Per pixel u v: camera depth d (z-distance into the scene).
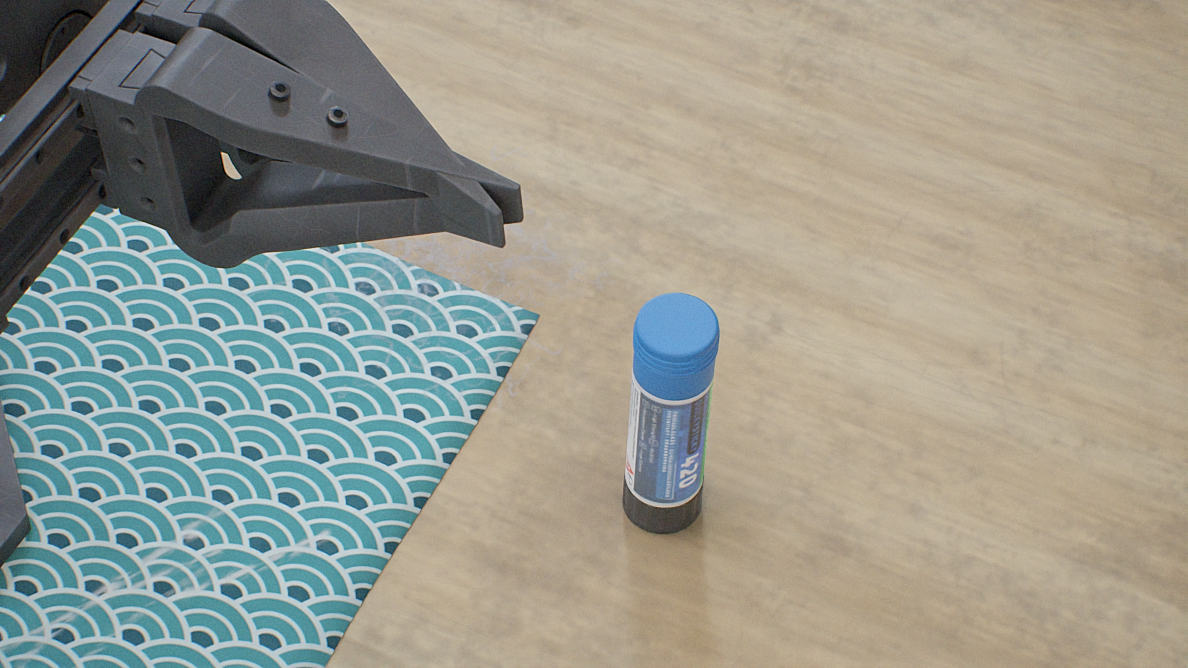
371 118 0.578
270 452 0.920
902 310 0.965
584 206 0.990
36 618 0.877
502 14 1.048
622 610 0.886
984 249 0.983
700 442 0.873
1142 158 1.012
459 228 0.586
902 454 0.927
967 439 0.932
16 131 0.576
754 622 0.885
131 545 0.895
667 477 0.880
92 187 0.602
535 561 0.897
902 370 0.949
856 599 0.891
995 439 0.932
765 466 0.922
